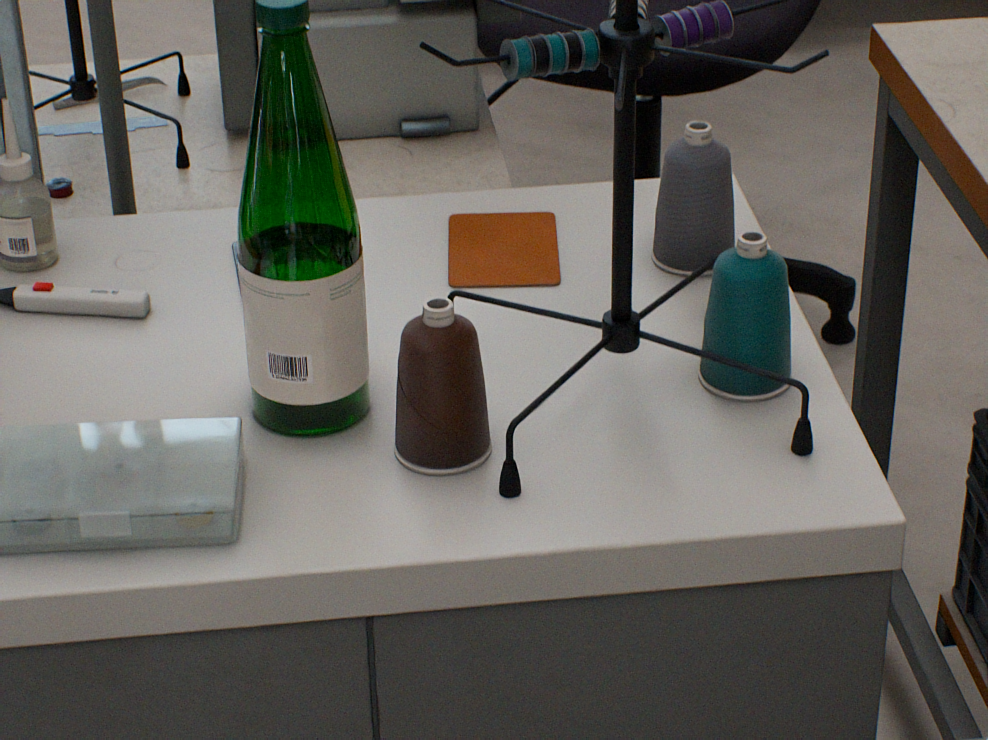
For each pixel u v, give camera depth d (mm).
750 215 1688
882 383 2362
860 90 3945
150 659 1316
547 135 3797
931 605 2607
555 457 1394
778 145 3746
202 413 1447
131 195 1919
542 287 1592
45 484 1358
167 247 1657
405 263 1628
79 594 1278
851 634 1375
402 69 2161
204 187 2107
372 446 1409
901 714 2433
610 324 1412
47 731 1336
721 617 1354
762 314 1419
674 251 1596
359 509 1346
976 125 1968
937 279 3317
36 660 1305
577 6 2767
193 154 2174
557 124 3837
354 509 1346
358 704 1355
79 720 1334
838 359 3113
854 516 1331
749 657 1375
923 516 2769
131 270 1626
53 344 1531
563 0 2786
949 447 2908
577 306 1566
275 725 1356
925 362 3102
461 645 1340
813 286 3100
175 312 1568
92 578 1288
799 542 1325
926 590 2633
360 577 1297
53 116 2260
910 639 2274
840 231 3461
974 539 2170
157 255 1646
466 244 1648
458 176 2120
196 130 2224
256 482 1374
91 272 1624
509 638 1342
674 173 1571
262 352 1391
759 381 1442
